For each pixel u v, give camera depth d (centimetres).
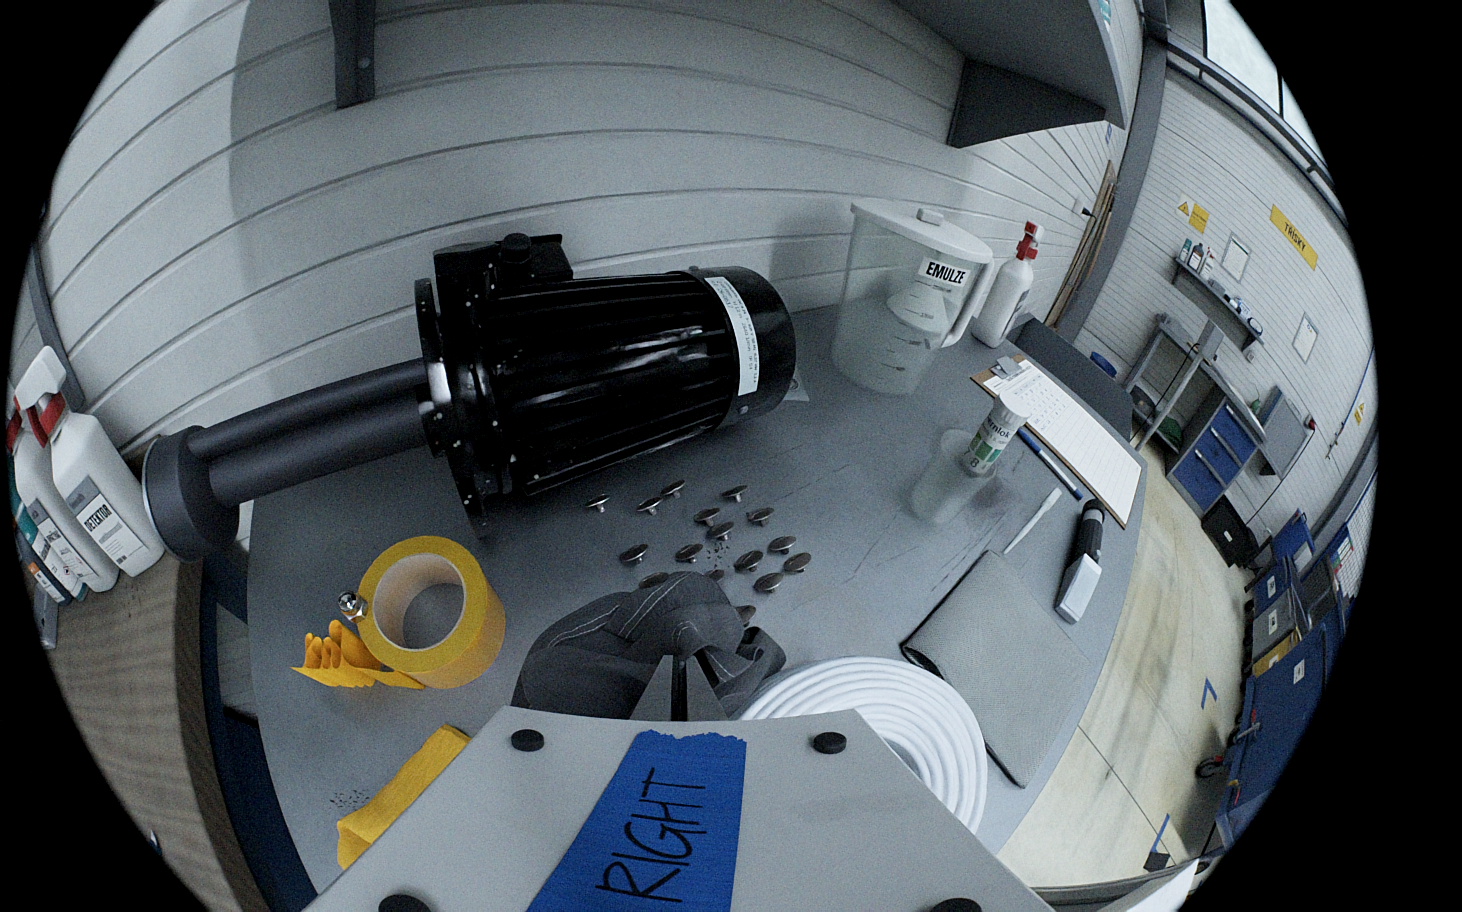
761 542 31.5
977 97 44.0
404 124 20.5
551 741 6.0
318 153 17.5
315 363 27.0
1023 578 29.7
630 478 34.8
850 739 6.1
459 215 28.0
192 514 12.6
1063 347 140.6
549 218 32.8
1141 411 195.4
